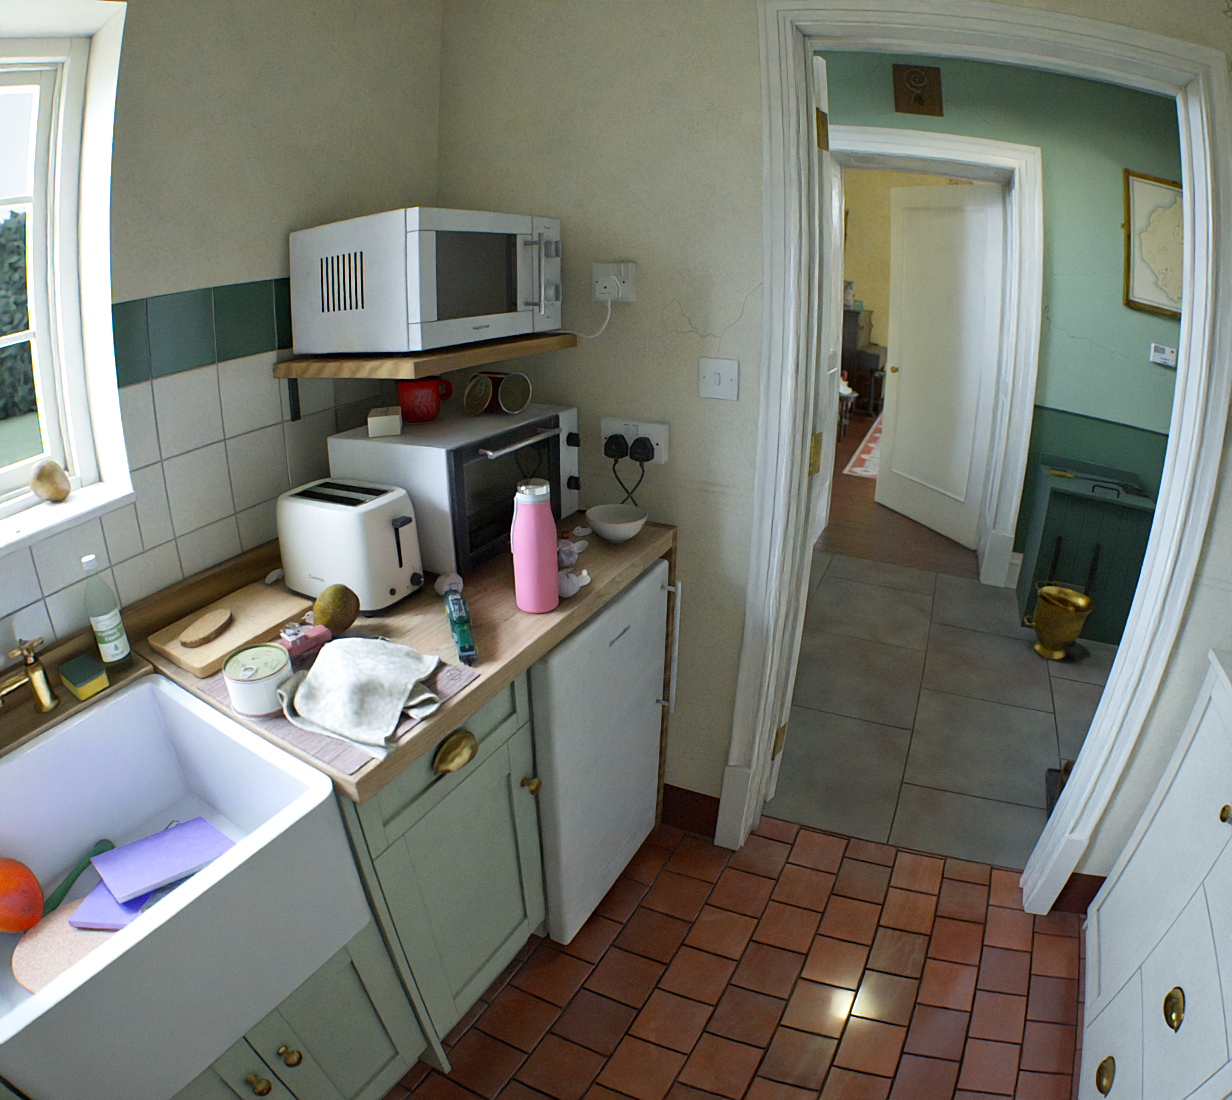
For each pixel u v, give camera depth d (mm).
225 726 871
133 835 911
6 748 728
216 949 603
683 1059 1191
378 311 1138
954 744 2186
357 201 1347
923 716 2361
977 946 1373
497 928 1257
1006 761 2061
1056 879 1368
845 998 1303
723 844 1826
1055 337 2835
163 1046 517
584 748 1336
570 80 1305
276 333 1260
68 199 868
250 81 988
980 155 2659
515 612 1196
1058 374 2893
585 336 1492
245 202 1092
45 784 771
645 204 1352
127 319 944
